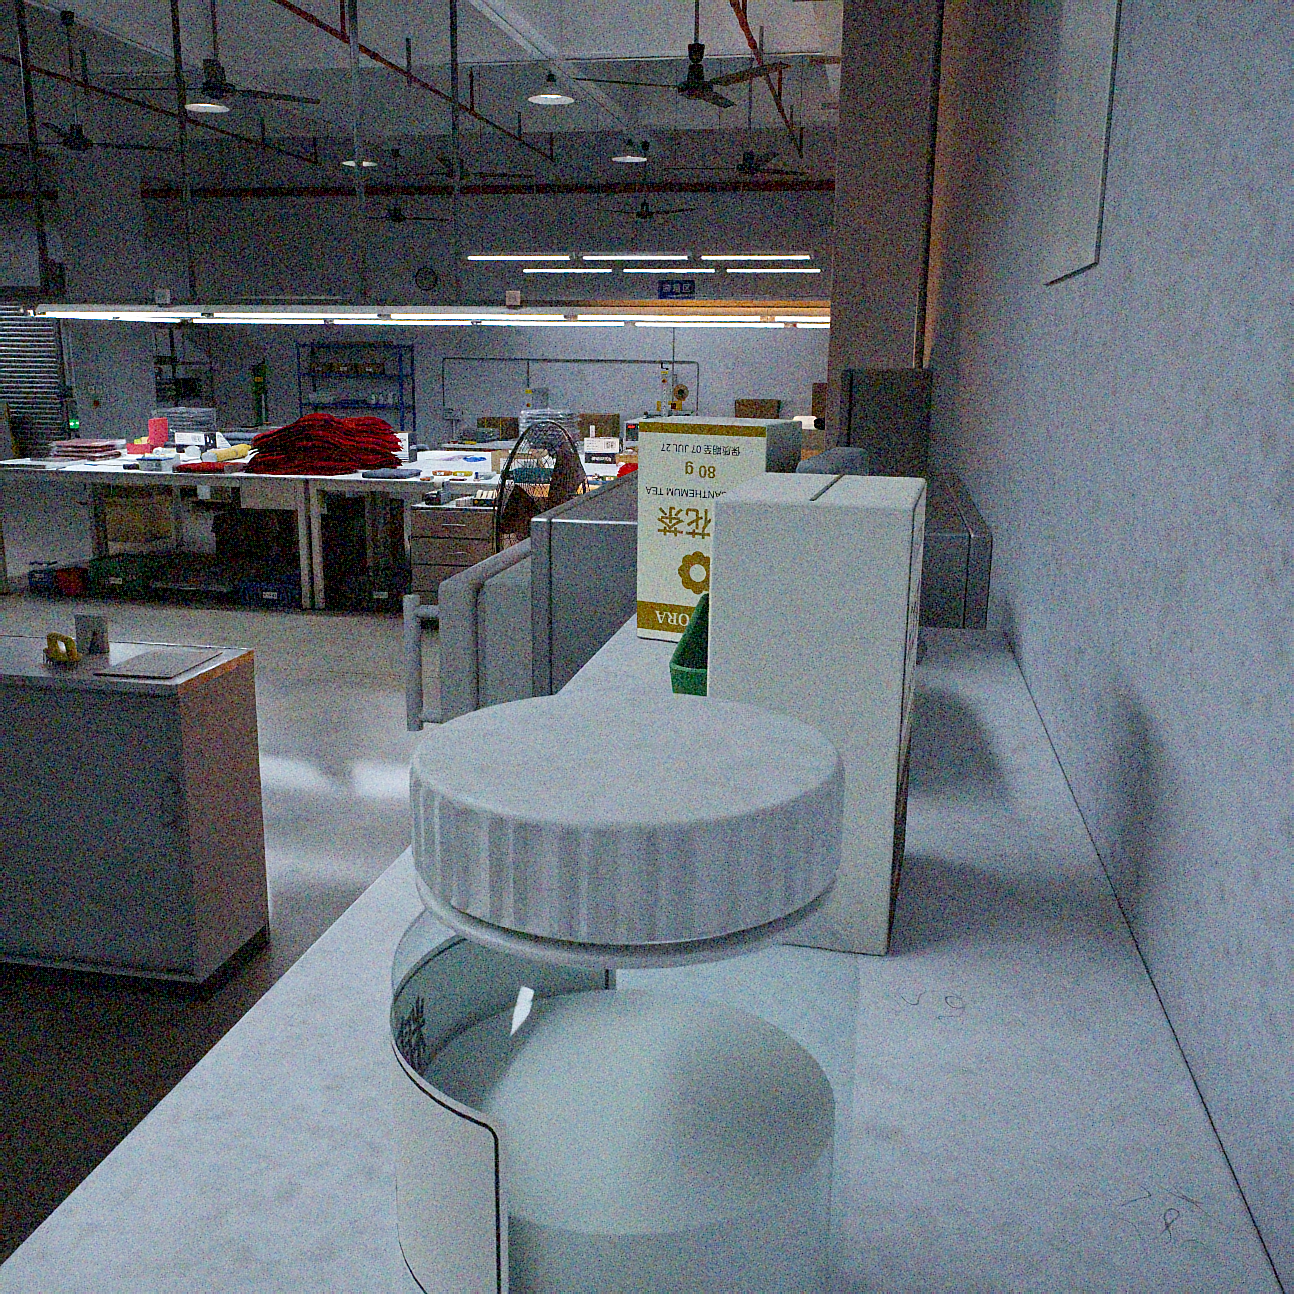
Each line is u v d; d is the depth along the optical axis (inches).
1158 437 13.86
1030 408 26.13
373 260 667.65
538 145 639.07
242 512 431.33
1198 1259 8.79
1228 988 10.20
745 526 12.49
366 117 550.56
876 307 146.63
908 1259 8.75
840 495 12.85
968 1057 11.28
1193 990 11.25
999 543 31.23
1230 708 10.56
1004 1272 8.64
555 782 6.57
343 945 13.26
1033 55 29.26
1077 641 18.60
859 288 146.51
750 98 399.76
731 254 524.30
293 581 377.09
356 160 312.07
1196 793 11.50
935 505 39.08
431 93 543.23
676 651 18.80
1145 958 13.17
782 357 640.11
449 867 6.53
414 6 410.92
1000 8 40.16
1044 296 24.77
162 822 128.08
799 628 12.58
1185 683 12.11
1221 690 10.86
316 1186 9.44
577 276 649.96
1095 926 13.90
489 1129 6.38
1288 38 9.94
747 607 12.67
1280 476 9.56
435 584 311.57
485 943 6.40
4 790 133.14
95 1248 8.77
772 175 621.73
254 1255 8.72
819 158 616.02
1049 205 23.95
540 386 666.16
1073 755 18.42
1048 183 25.09
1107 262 17.74
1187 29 13.50
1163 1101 10.65
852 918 13.11
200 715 130.01
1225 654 10.79
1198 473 12.04
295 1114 10.33
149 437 388.87
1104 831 15.76
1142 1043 11.54
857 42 140.78
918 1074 11.00
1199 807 11.37
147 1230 8.95
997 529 31.94
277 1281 8.48
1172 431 13.21
